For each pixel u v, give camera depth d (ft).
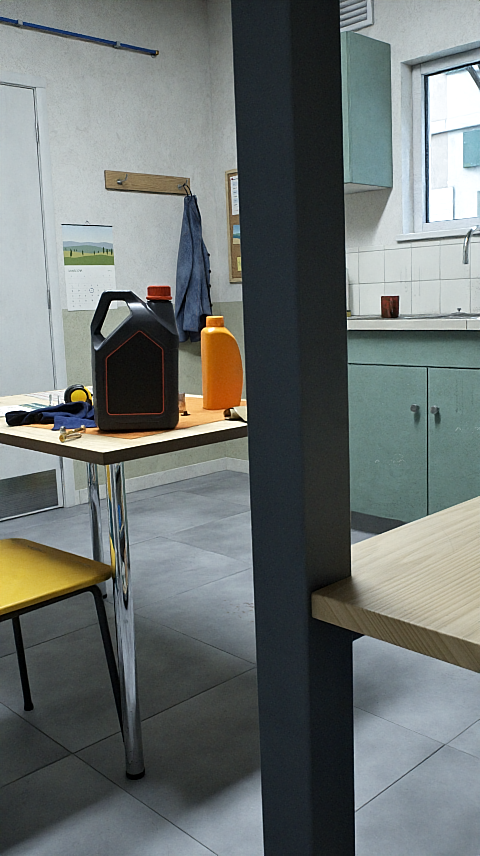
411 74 11.941
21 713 6.575
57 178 12.672
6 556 5.884
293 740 1.218
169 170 14.195
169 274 14.404
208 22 14.477
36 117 12.321
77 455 5.163
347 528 1.211
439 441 9.939
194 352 14.973
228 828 5.025
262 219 1.115
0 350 12.270
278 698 1.230
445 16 11.100
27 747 6.051
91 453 5.038
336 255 1.138
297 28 1.044
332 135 1.110
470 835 4.853
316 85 1.079
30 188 12.371
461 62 11.324
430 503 10.163
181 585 9.439
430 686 6.761
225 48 14.260
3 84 11.922
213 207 14.983
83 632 8.183
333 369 1.155
